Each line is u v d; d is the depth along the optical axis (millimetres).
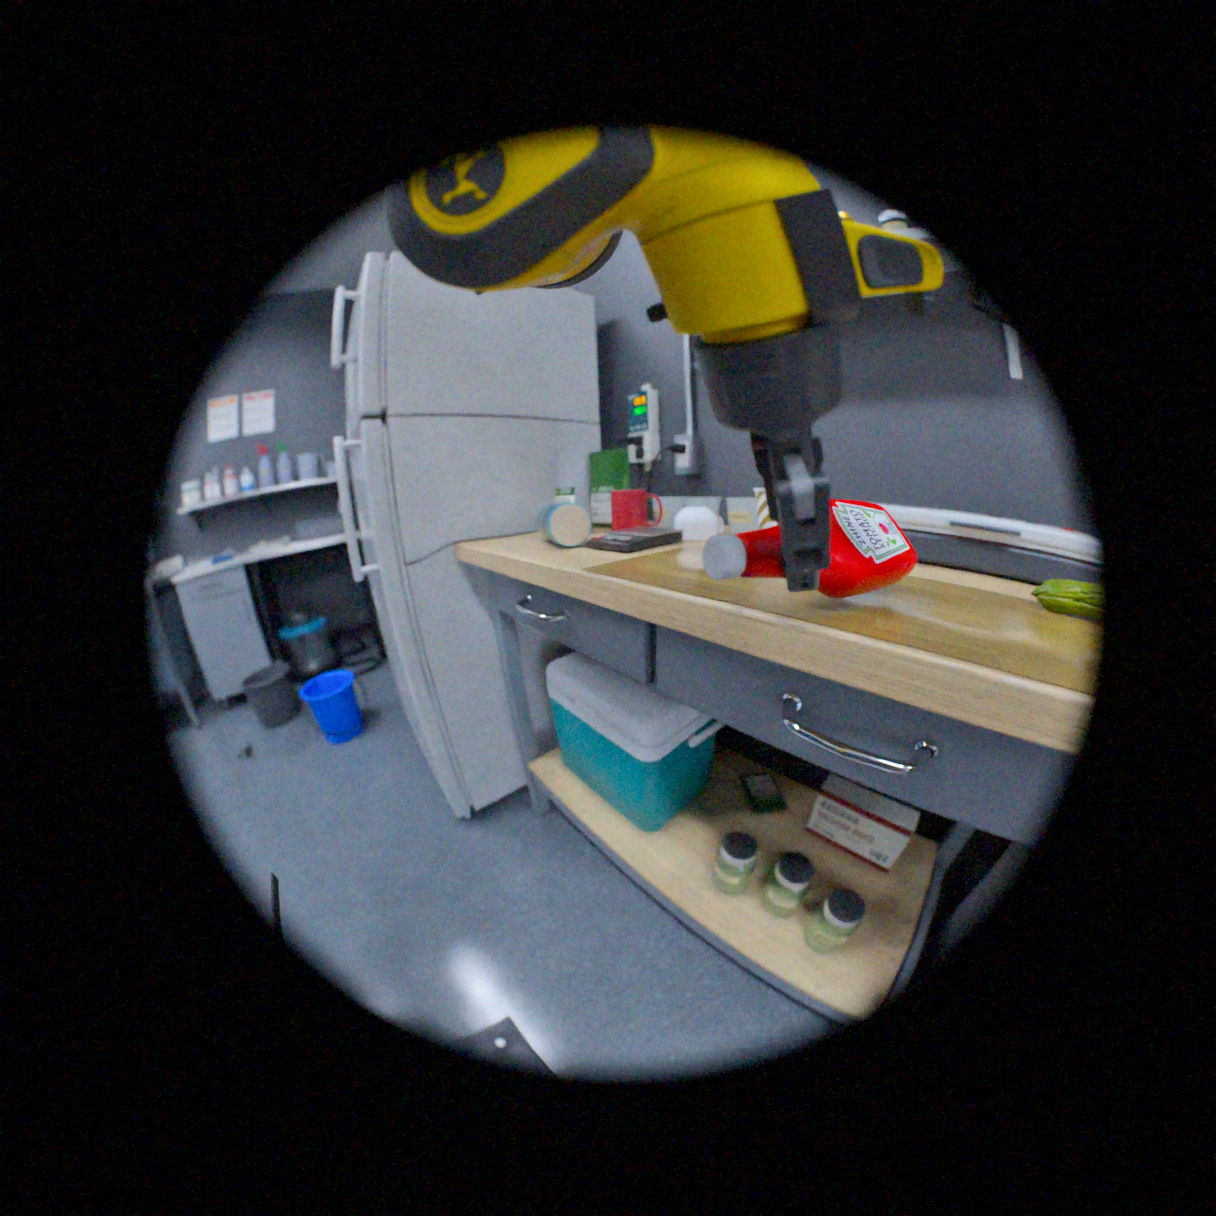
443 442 765
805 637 238
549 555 553
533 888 806
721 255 97
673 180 78
